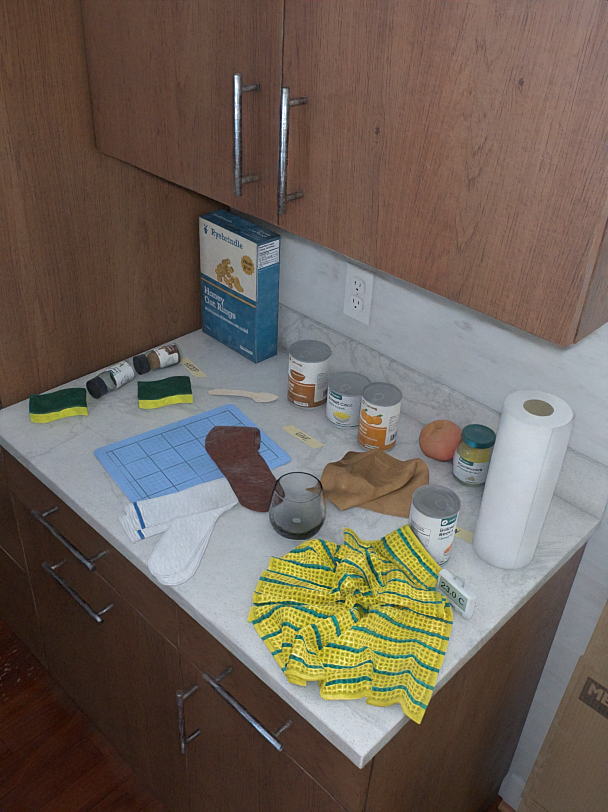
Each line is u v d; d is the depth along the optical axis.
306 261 1.650
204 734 1.392
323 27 0.978
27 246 1.434
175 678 1.388
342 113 1.009
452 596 1.163
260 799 1.324
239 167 1.127
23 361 1.533
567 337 0.903
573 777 1.521
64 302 1.544
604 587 1.424
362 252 1.076
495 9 0.815
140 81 1.277
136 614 1.403
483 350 1.412
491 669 1.299
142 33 1.227
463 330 1.426
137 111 1.313
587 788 1.505
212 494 1.345
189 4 1.130
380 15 0.914
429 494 1.221
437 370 1.508
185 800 1.608
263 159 1.144
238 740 1.294
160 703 1.492
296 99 1.028
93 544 1.421
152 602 1.329
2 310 1.452
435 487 1.236
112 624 1.513
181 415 1.550
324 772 1.118
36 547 1.666
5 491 1.669
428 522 1.186
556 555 1.277
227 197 1.234
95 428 1.501
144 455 1.435
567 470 1.362
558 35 0.781
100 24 1.294
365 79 0.964
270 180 1.150
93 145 1.443
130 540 1.258
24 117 1.327
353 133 1.009
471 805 1.674
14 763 1.895
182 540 1.257
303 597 1.158
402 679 1.042
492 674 1.318
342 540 1.281
